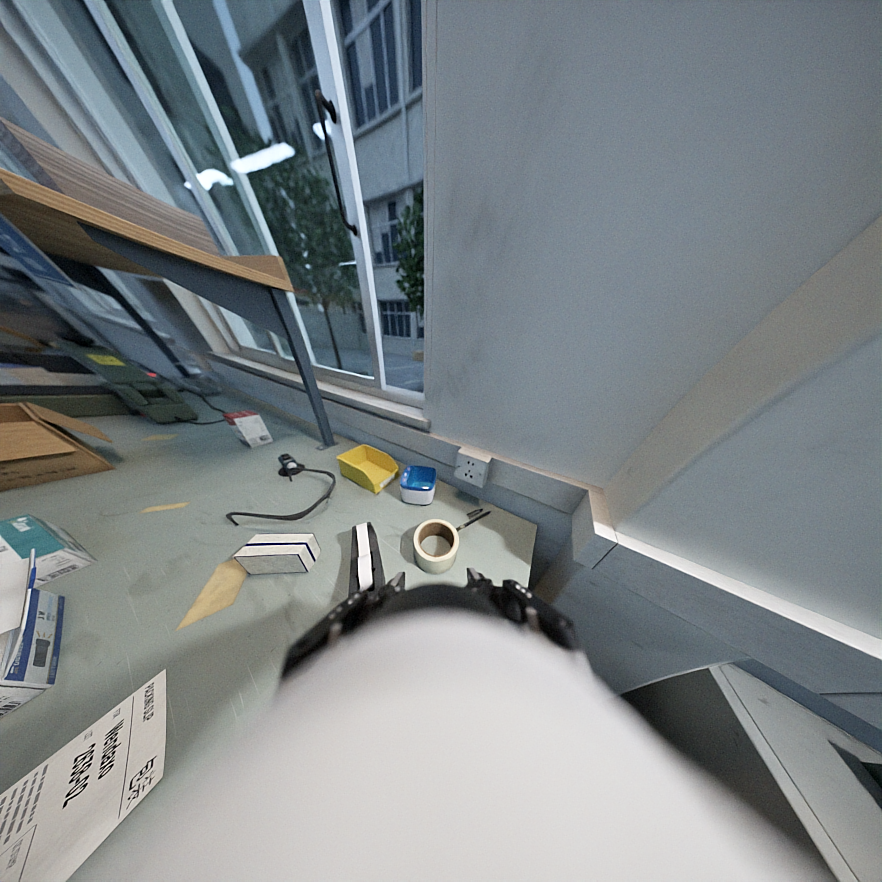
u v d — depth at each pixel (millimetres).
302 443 787
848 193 226
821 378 188
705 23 231
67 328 2861
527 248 314
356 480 586
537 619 103
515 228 314
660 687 446
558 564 480
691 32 234
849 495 208
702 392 265
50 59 933
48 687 296
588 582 372
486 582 143
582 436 373
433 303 419
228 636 310
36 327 2772
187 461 654
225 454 695
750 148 233
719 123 236
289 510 495
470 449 496
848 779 340
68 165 405
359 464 675
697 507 249
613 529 307
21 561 325
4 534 407
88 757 258
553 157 280
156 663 299
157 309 1377
